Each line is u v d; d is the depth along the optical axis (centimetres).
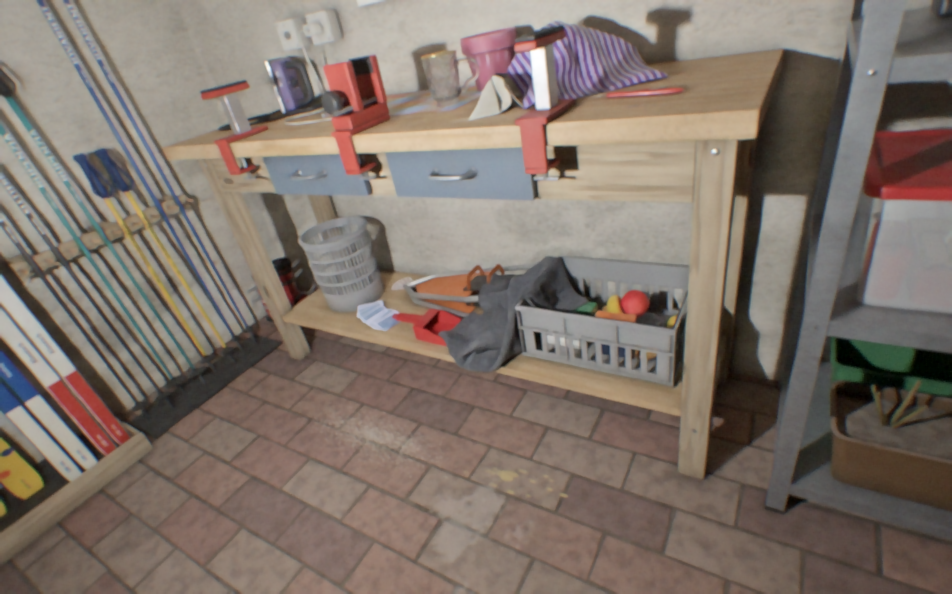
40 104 156.5
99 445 160.6
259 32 172.3
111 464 156.2
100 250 175.3
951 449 89.2
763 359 140.8
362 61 108.7
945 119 94.9
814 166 109.7
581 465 128.8
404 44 145.7
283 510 134.4
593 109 85.4
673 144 82.0
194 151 142.3
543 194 99.7
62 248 156.2
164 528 136.8
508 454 136.5
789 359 133.4
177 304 200.6
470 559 112.6
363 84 112.4
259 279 178.1
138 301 188.4
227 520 135.1
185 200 185.9
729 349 135.7
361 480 138.7
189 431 171.1
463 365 138.8
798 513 107.6
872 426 96.2
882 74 62.1
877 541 100.1
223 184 157.7
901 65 60.9
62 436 152.7
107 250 177.2
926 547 97.2
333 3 151.2
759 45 103.2
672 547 106.4
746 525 107.5
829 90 101.5
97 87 168.1
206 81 198.0
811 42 98.9
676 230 133.3
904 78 61.4
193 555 127.5
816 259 77.4
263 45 174.5
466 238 174.3
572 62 99.9
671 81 93.3
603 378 124.4
